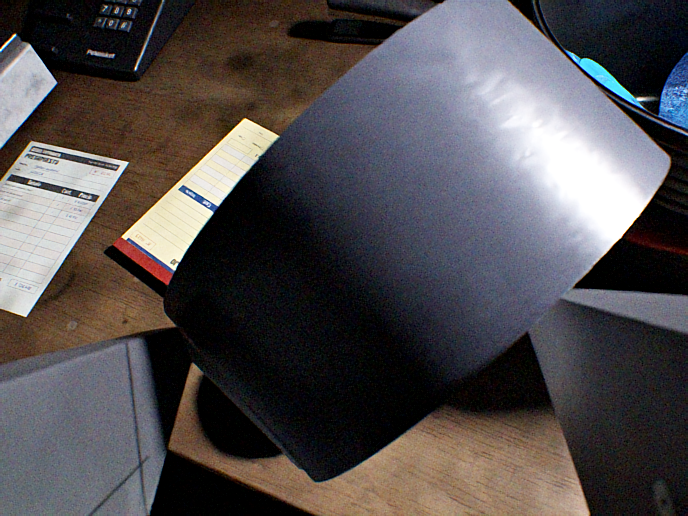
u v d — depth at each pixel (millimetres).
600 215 97
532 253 93
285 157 97
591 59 583
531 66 107
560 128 102
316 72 734
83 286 616
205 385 540
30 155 729
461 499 461
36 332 595
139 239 622
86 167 704
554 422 481
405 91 97
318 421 108
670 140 342
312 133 97
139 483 103
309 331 101
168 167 687
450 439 485
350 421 104
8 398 72
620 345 71
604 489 84
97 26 785
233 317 109
